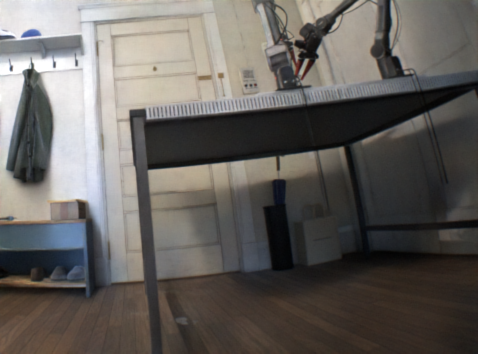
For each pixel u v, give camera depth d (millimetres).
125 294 1914
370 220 2039
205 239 2317
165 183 2491
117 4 3051
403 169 1751
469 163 1267
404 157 1746
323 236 2089
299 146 2066
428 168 1540
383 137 1944
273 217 2170
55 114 2730
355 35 2189
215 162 2146
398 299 1007
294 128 1525
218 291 1754
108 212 2425
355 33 2187
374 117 1501
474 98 1245
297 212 2317
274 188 2275
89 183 2491
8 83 2857
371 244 2002
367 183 2095
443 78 1049
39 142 2498
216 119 1118
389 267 1484
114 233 2366
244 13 2974
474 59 1231
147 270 958
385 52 1173
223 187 2437
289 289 1543
